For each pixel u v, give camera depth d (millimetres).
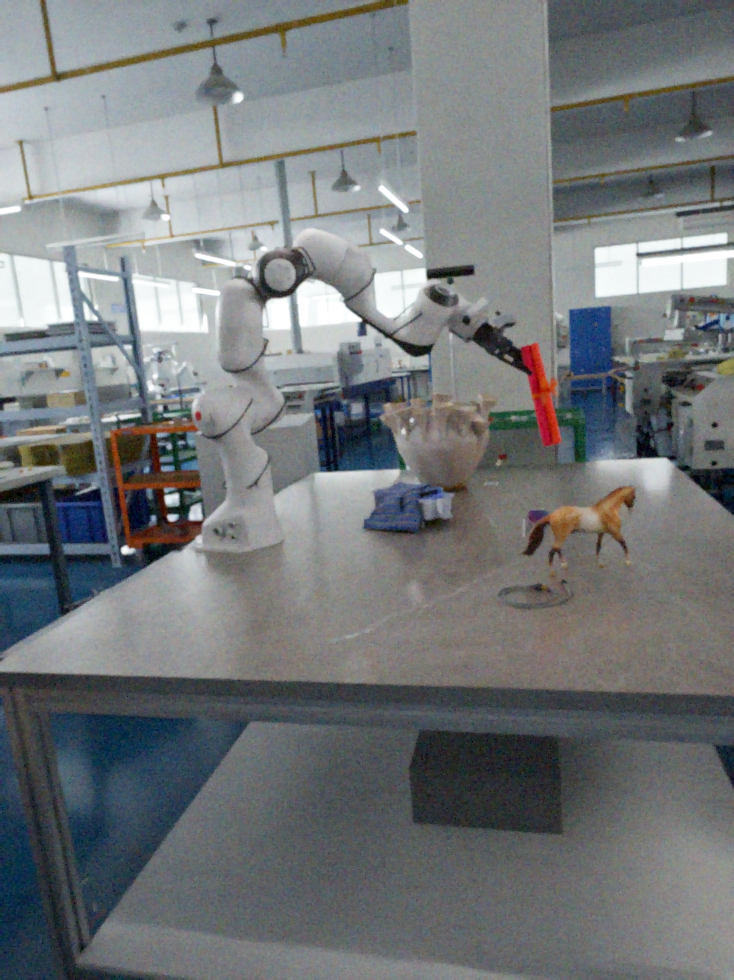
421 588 1291
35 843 1148
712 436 3196
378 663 993
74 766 2206
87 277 12188
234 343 1568
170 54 4916
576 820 1425
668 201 13472
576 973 1083
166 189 11112
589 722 896
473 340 1737
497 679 916
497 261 3354
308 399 5635
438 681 924
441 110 3279
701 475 3513
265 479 1671
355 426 10356
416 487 1807
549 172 3719
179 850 1436
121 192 11064
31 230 10801
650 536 1497
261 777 1665
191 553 1673
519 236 3305
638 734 874
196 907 1280
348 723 966
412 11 3223
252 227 11804
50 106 7368
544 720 909
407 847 1389
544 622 1088
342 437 8943
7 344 4336
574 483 2106
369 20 6065
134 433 4210
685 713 845
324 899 1273
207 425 1567
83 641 1170
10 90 5289
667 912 1182
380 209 11215
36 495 5058
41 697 1094
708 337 6805
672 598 1141
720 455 3203
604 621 1073
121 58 5019
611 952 1114
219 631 1164
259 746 1801
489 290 3391
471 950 1140
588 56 6749
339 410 8878
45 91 6977
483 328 1711
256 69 6877
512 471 2388
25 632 3432
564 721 903
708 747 1635
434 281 1754
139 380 4814
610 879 1264
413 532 1694
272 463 3357
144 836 1844
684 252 6750
